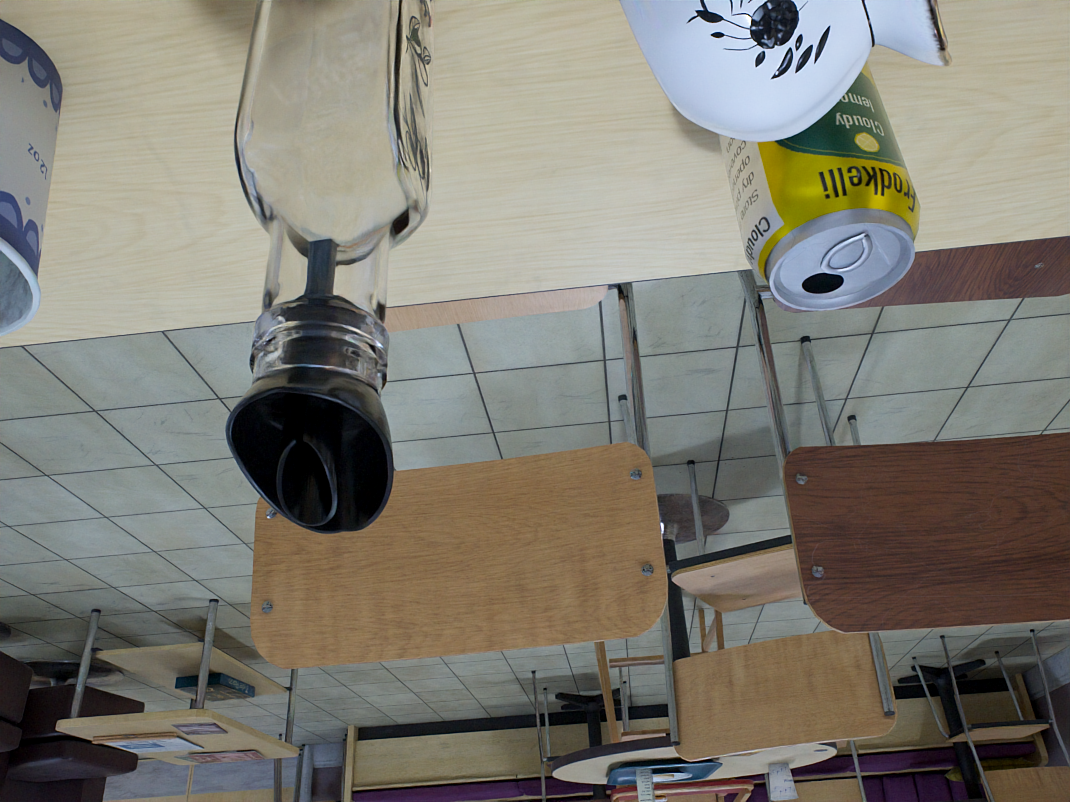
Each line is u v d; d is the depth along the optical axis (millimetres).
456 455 2366
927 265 1009
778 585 2038
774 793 2510
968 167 454
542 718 5601
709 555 1908
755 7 244
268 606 921
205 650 3186
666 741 2157
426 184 259
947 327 1954
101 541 2745
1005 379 2174
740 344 1967
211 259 483
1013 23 379
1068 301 1892
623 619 879
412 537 948
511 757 5444
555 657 4363
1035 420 2380
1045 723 4241
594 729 5116
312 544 950
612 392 2120
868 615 913
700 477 2581
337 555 945
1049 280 1047
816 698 1637
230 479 2416
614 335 1907
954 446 990
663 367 2034
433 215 463
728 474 2574
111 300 509
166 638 3699
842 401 2225
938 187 466
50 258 475
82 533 2682
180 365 1913
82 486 2401
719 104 270
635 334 996
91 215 448
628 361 983
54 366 1889
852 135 324
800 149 325
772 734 1637
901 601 922
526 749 5459
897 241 325
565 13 362
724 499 2735
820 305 355
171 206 446
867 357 2046
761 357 1027
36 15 349
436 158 428
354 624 917
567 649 4239
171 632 3629
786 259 330
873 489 967
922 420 2342
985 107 419
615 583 894
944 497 967
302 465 209
